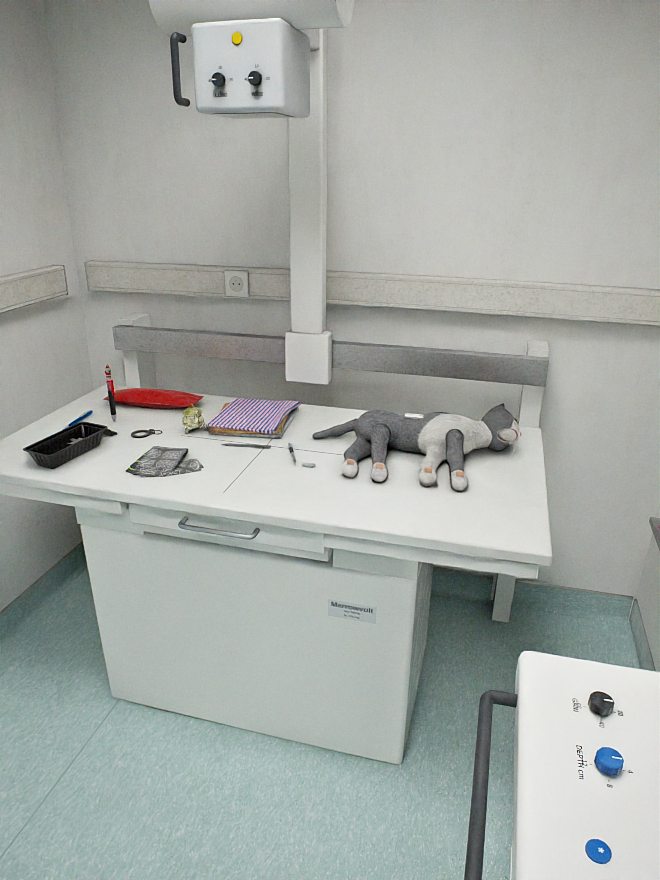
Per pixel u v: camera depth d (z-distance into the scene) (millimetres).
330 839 1502
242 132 1962
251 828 1526
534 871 602
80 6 1939
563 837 635
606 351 1925
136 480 1501
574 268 1860
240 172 2011
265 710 1741
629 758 723
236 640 1668
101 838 1492
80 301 2342
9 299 1931
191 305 2235
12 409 2064
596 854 613
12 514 2116
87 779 1643
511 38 1678
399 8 1720
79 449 1608
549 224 1832
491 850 1475
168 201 2111
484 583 2347
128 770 1672
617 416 1990
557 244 1847
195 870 1426
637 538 2125
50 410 2249
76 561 2490
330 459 1619
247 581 1580
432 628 2219
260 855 1462
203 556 1587
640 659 2033
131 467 1551
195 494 1440
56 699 1896
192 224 2120
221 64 1264
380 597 1491
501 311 1917
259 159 1980
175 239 2156
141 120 2030
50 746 1736
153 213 2141
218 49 1254
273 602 1583
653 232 1767
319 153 1718
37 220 2072
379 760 1702
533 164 1783
